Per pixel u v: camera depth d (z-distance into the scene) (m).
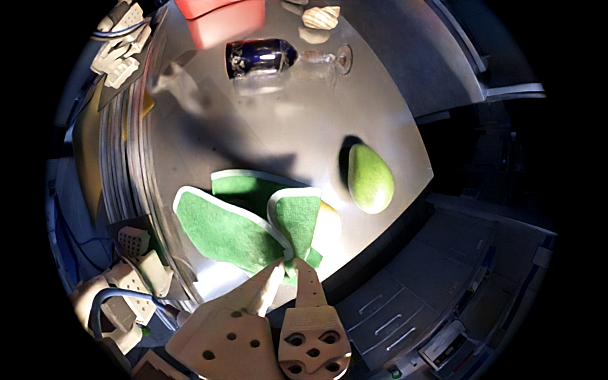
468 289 0.537
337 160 0.212
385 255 1.389
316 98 0.197
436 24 0.157
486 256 0.569
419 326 0.569
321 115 0.201
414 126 0.239
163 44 0.125
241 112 0.179
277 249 0.132
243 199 0.184
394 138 0.230
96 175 0.117
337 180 0.215
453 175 1.570
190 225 0.167
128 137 0.123
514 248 0.386
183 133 0.164
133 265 0.076
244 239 0.168
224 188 0.178
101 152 0.107
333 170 0.212
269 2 0.155
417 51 0.281
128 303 0.050
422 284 0.822
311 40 0.184
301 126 0.197
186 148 0.168
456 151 1.557
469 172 1.275
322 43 0.188
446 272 0.744
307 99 0.194
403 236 1.418
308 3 0.170
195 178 0.175
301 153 0.201
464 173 1.365
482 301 0.538
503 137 1.335
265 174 0.185
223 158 0.181
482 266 0.573
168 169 0.164
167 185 0.166
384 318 0.791
